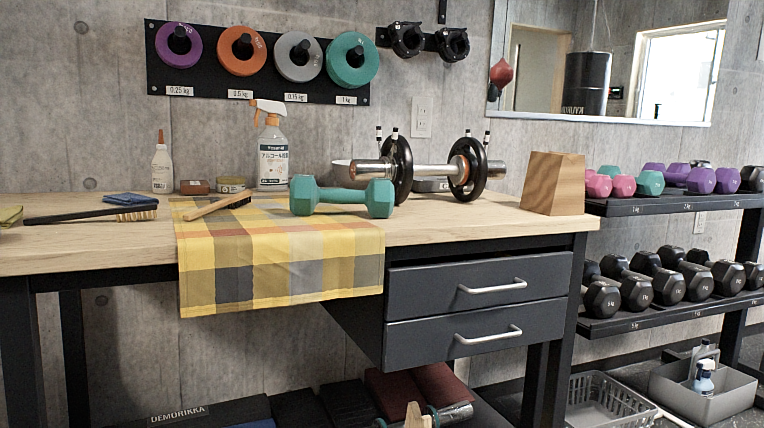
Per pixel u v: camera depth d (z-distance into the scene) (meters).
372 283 0.880
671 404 1.791
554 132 1.712
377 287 0.886
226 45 1.181
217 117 1.244
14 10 1.037
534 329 1.100
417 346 0.974
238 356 1.386
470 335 1.025
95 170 1.154
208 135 1.243
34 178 1.107
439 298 0.974
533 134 1.675
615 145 1.846
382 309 0.945
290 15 1.272
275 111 1.227
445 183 1.355
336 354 1.516
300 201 0.935
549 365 1.194
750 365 2.050
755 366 2.043
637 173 1.925
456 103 1.526
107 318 1.225
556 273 1.095
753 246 1.826
